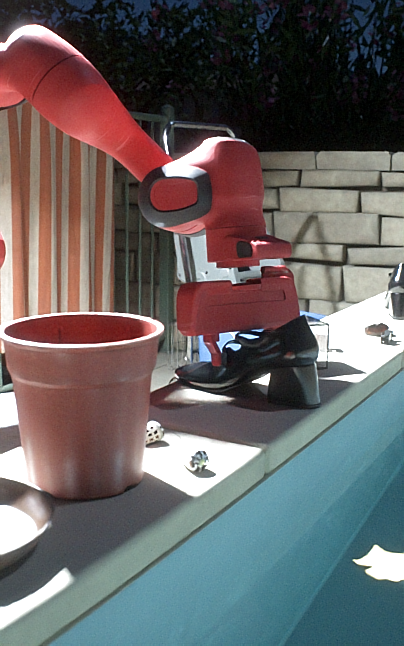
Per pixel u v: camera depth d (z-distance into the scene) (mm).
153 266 3622
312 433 985
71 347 656
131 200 3630
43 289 2757
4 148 2509
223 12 4379
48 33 1098
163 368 3292
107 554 609
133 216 3630
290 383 1008
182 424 938
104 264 3083
